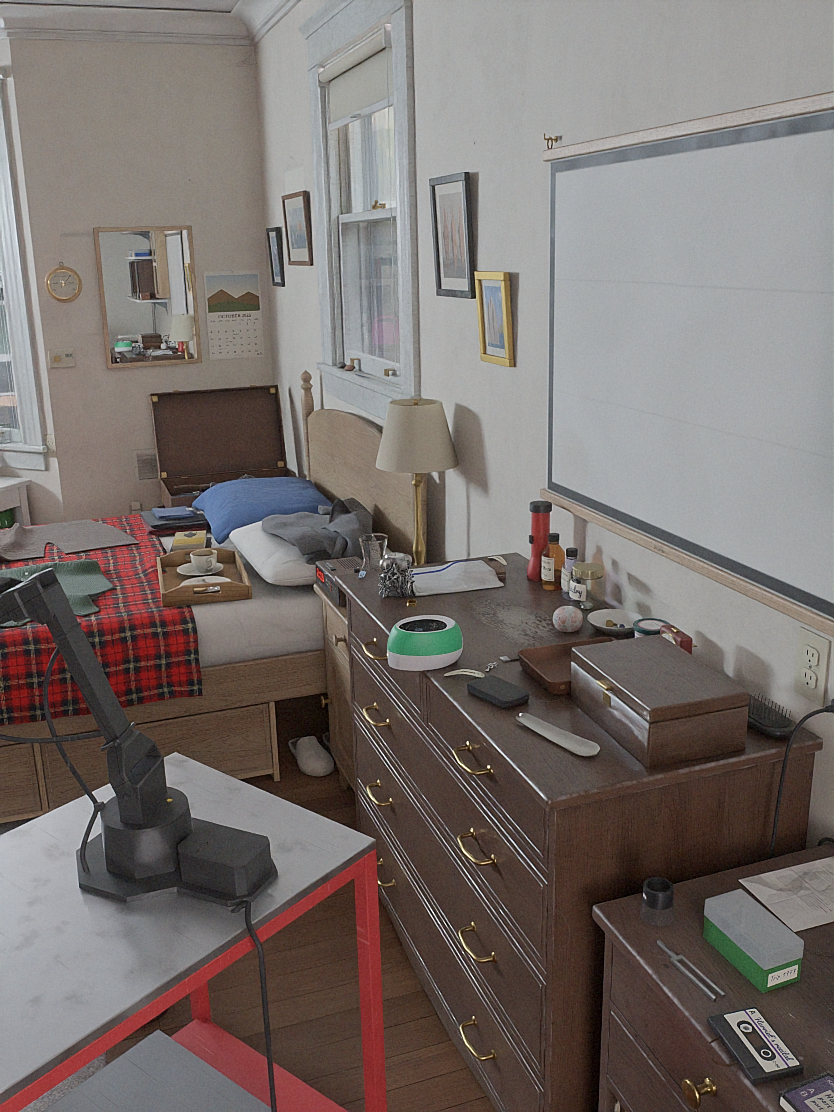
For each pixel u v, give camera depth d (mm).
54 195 4719
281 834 1536
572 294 2192
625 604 2165
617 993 1417
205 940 1301
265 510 3793
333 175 3904
